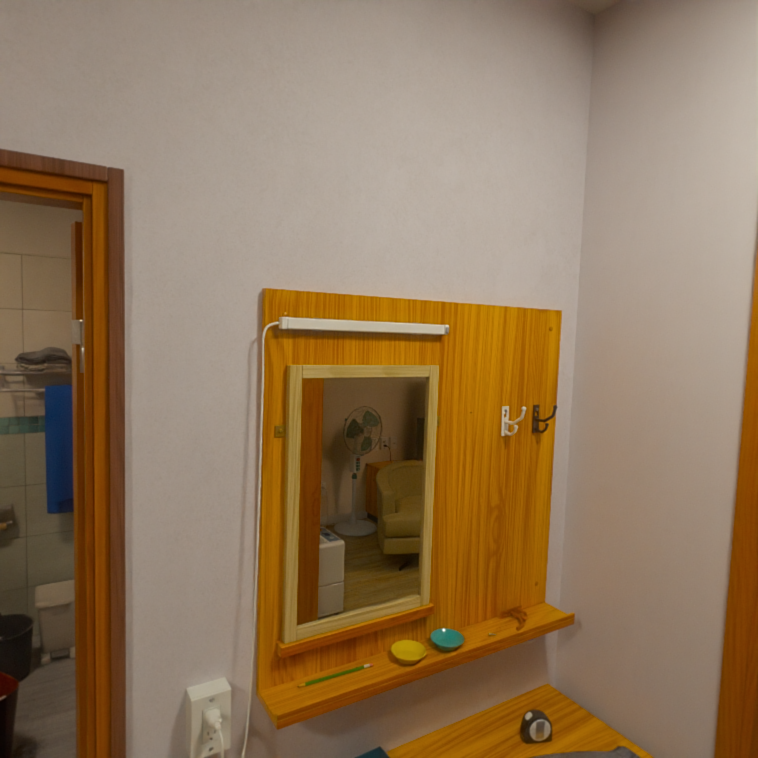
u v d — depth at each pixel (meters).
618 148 1.437
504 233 1.391
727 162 1.213
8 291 3.128
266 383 1.083
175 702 1.061
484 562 1.425
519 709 1.500
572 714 1.487
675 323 1.316
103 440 0.955
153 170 0.963
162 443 1.009
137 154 0.948
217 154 1.017
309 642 1.151
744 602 1.185
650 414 1.373
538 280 1.466
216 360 1.047
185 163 0.989
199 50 0.986
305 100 1.094
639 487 1.400
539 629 1.406
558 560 1.601
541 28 1.397
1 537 3.209
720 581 1.237
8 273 3.121
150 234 0.970
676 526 1.321
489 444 1.400
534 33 1.387
